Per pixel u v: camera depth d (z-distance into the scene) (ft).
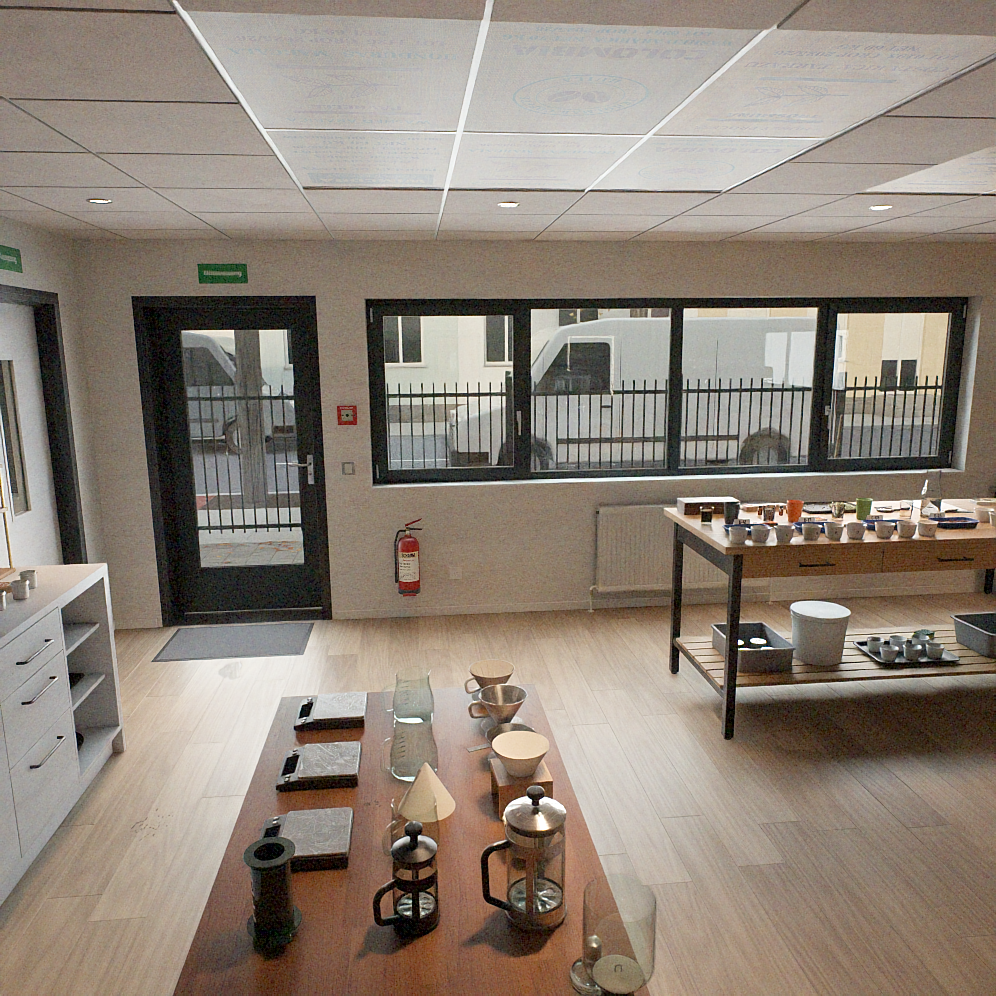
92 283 16.460
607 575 18.491
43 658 9.820
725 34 5.959
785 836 10.098
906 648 13.577
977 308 18.662
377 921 4.195
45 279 14.997
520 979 4.000
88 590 11.803
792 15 5.550
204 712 13.712
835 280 18.052
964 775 11.479
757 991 7.684
